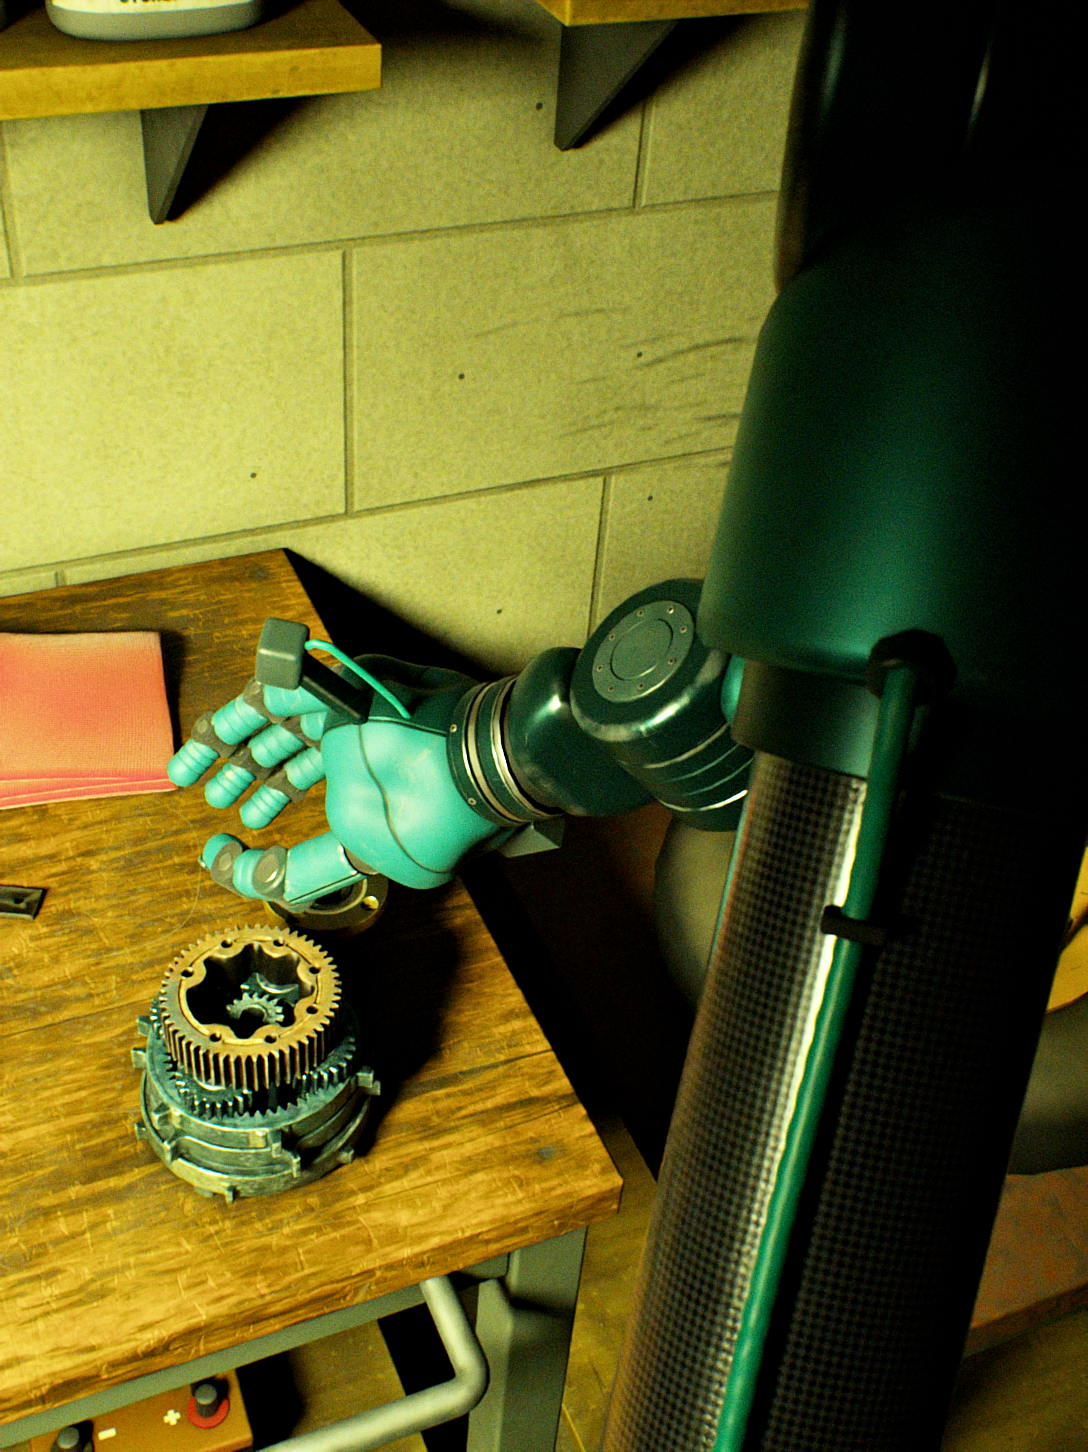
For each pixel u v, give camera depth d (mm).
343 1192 781
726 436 1286
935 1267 313
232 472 1130
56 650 1029
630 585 1343
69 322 1019
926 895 303
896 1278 310
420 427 1168
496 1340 890
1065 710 284
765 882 319
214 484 1130
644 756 601
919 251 286
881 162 290
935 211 285
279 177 1015
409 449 1176
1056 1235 977
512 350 1159
